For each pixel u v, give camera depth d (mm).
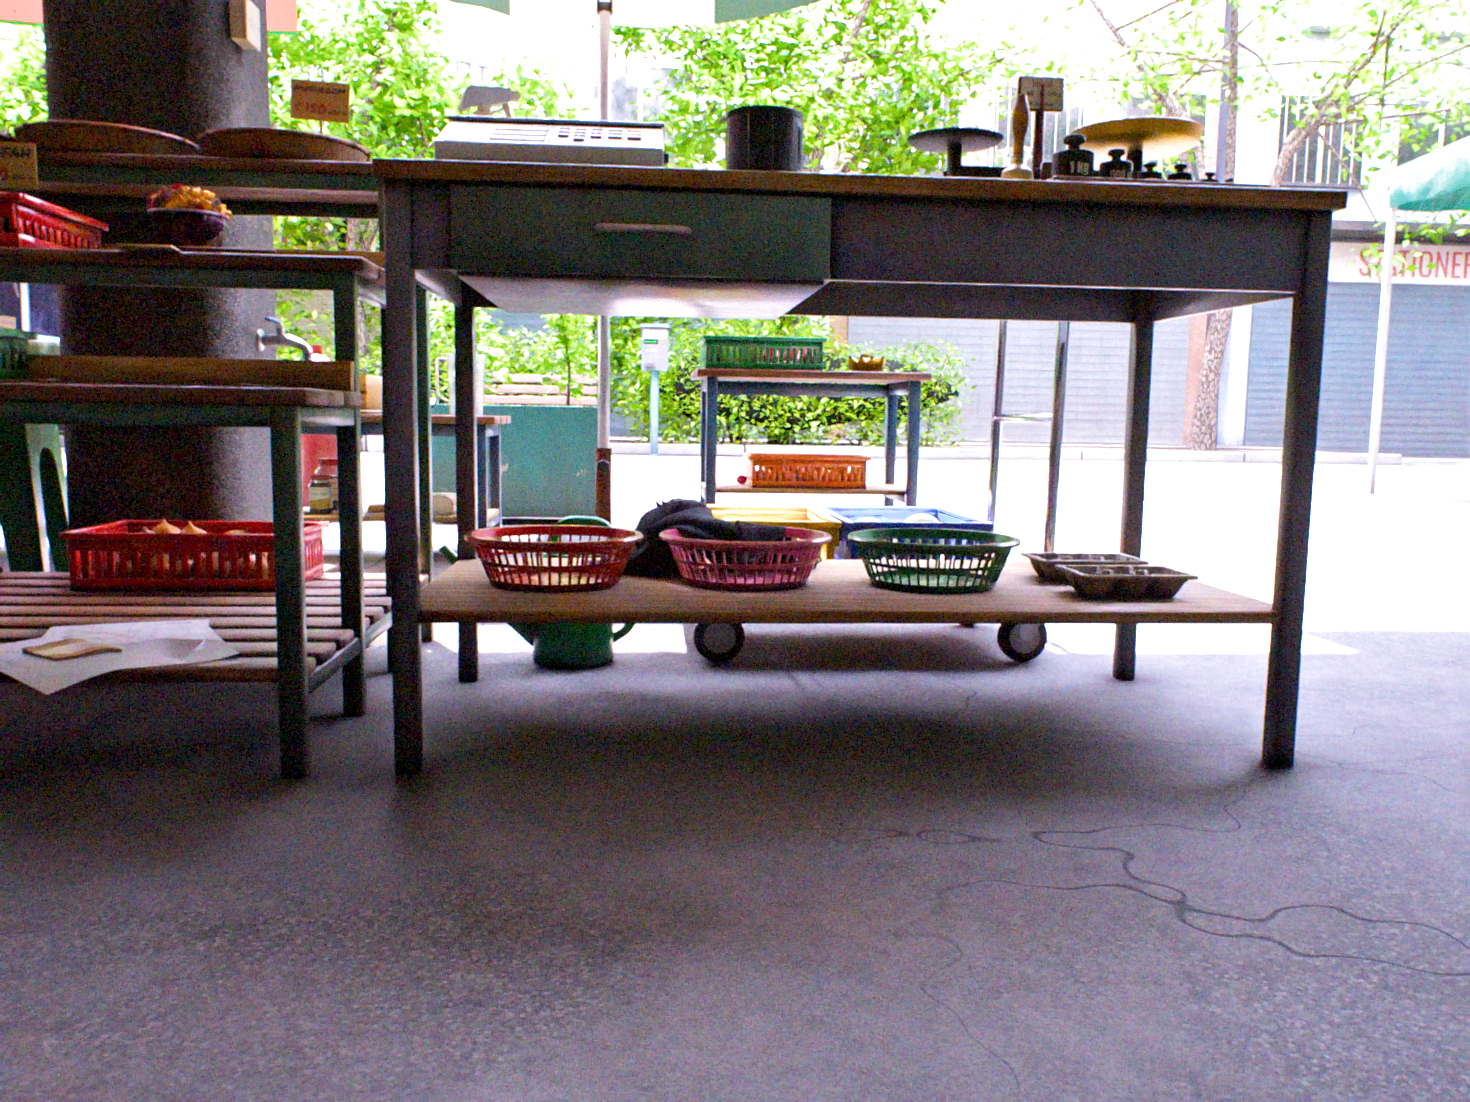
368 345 14582
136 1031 907
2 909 1122
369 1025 922
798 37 14040
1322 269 1578
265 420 1475
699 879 1221
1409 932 1121
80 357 1722
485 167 1460
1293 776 1612
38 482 2519
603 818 1401
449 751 1665
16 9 4195
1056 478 2302
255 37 2433
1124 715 1931
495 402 13234
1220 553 4349
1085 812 1450
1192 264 1568
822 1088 845
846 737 1771
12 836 1311
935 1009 961
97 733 1728
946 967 1035
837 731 1804
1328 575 3765
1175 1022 946
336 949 1050
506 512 5004
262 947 1052
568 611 1553
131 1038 897
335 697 1966
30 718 1804
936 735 1791
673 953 1053
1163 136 1857
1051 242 1549
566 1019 936
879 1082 854
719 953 1054
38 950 1039
